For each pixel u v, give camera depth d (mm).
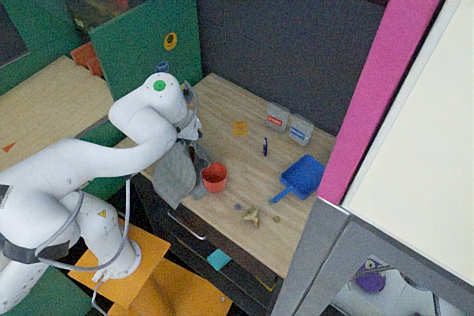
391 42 150
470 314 237
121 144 1219
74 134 1243
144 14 1053
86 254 1044
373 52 158
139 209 2073
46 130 1258
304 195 1062
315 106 1241
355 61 1022
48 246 494
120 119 658
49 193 527
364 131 191
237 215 1054
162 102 668
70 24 1449
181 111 736
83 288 1784
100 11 1255
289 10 1052
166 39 1183
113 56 1039
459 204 182
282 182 1115
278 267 957
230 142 1233
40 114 1303
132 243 1057
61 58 1481
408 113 166
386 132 182
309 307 428
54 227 491
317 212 276
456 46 134
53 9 1361
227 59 1377
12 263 477
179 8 1159
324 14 987
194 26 1267
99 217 782
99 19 1297
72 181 557
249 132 1265
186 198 1088
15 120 1291
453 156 166
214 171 1118
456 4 126
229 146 1222
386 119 177
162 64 1231
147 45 1127
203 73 1540
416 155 179
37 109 1318
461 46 133
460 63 137
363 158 225
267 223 1039
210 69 1489
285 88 1277
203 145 1223
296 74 1200
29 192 502
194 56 1357
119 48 1042
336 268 317
